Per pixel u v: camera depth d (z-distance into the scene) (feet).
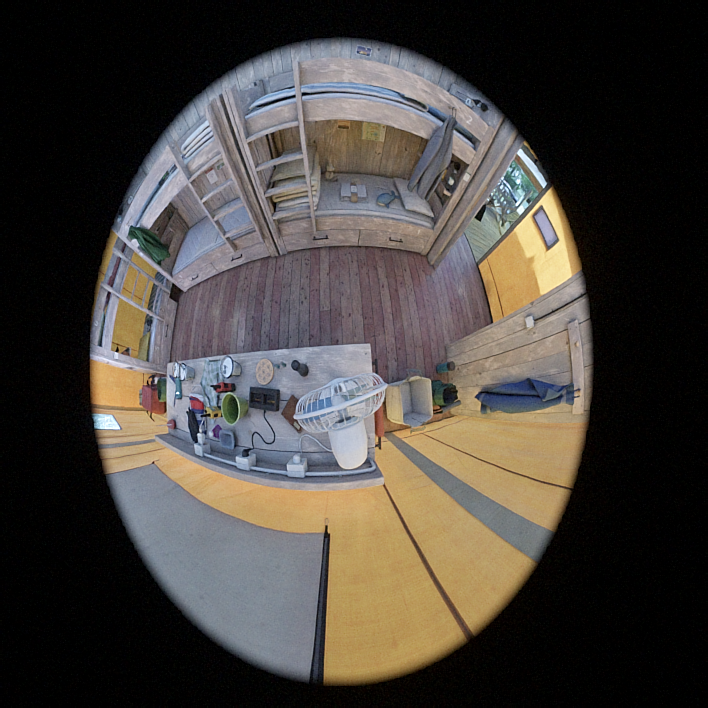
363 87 0.935
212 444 2.053
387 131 2.909
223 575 0.425
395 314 5.406
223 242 4.224
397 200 4.488
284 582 0.594
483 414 3.222
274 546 0.920
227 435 2.061
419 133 1.591
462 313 5.548
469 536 0.666
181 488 1.069
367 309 5.396
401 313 5.427
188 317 5.255
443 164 1.920
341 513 1.522
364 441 1.222
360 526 1.284
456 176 2.523
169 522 0.478
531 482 0.548
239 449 2.076
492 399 2.631
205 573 0.336
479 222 6.786
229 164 1.746
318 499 1.801
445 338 5.358
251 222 3.728
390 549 0.919
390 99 1.137
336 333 5.263
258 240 4.639
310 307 5.360
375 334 5.290
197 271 4.702
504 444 1.650
